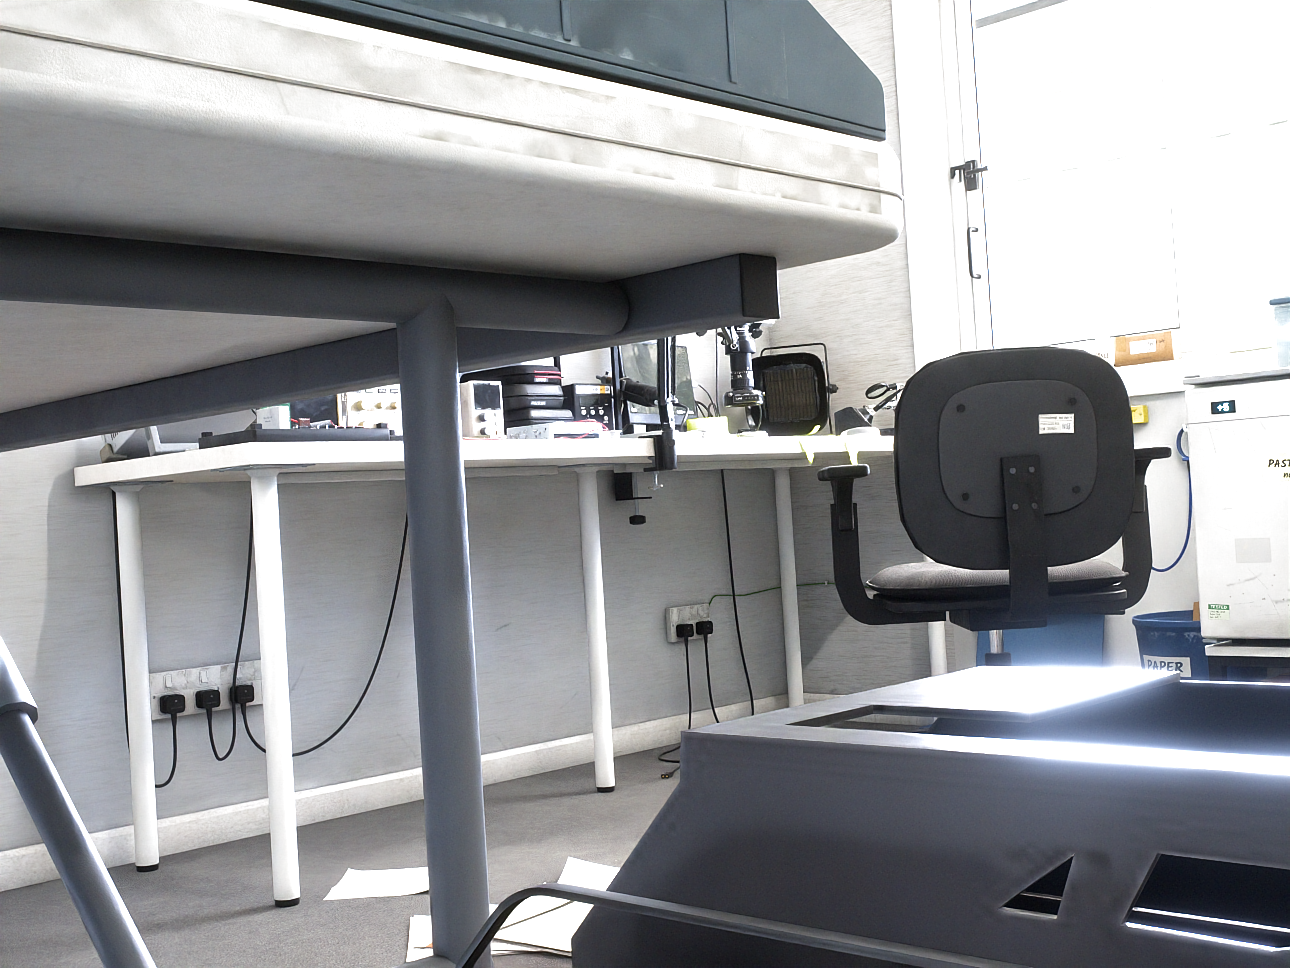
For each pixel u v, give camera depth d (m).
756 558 4.157
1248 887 0.287
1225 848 0.226
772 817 0.286
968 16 3.887
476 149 0.485
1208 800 0.228
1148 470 3.480
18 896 2.599
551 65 0.530
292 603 3.109
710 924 0.257
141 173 0.460
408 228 0.569
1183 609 3.431
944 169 3.915
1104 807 0.240
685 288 0.692
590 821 2.942
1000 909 0.253
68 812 0.603
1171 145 3.521
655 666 3.852
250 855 2.819
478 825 0.632
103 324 0.766
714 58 0.587
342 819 3.118
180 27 0.413
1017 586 2.734
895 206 0.652
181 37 0.413
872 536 4.024
